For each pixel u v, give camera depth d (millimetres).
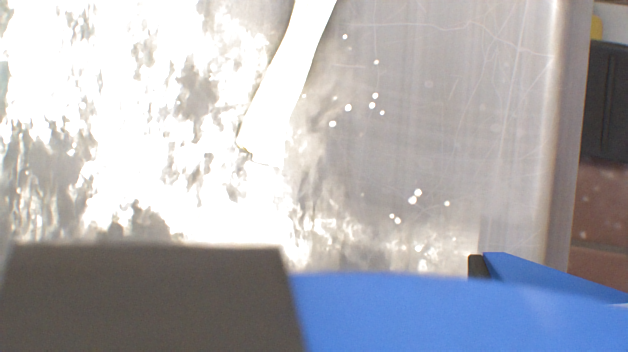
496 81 387
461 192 397
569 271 1290
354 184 406
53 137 434
